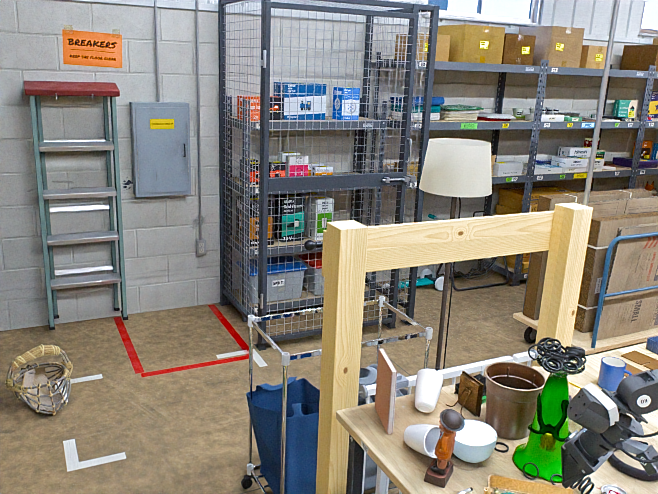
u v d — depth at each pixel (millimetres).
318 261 4623
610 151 6059
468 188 2491
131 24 3897
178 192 4202
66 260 4101
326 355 1899
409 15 3727
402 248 1964
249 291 4059
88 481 2662
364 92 4669
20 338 3950
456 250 2063
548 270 2258
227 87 4116
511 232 2150
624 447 1245
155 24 3932
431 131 5088
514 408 1638
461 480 1499
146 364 3688
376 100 4766
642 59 5508
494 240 2125
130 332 4102
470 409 1792
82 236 3973
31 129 3808
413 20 3759
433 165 2533
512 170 4988
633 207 3964
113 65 3912
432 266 5466
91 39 3819
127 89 3988
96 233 4030
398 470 1526
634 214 3923
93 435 2983
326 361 1903
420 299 4901
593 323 3911
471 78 5123
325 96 4276
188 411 3219
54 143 3781
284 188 3668
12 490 2588
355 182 3867
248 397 2493
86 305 4236
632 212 3976
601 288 3587
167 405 3265
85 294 4213
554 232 2217
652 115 6006
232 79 4264
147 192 4103
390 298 4297
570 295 2234
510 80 5303
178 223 4366
